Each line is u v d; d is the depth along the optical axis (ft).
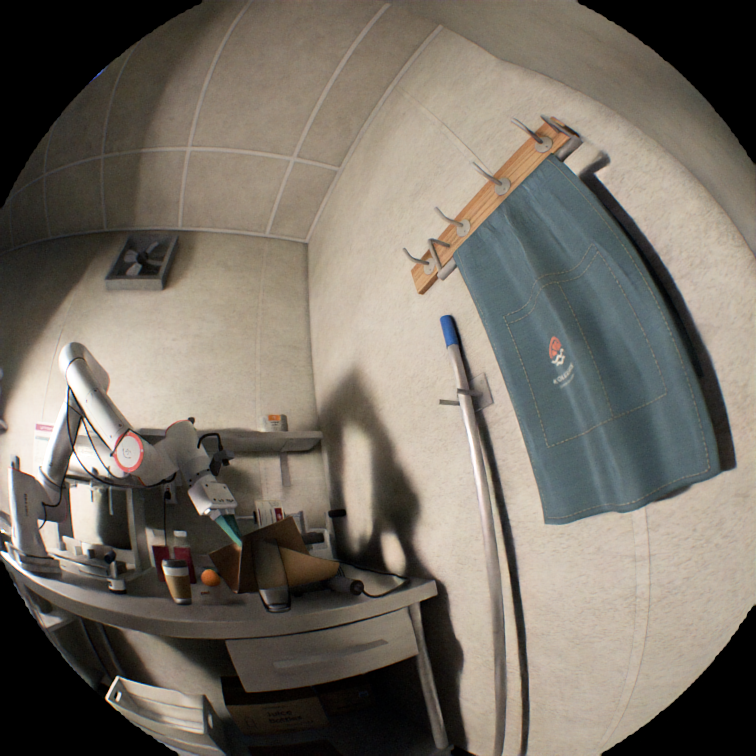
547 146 1.208
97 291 3.320
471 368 1.952
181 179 3.633
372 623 1.627
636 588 0.801
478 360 1.900
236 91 2.478
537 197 1.143
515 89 1.336
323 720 1.698
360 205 3.696
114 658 1.109
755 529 0.299
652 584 0.732
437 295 2.272
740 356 0.528
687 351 0.617
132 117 1.842
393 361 2.795
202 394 3.894
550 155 1.009
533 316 1.250
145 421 3.273
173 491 3.022
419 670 1.643
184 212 4.338
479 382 1.861
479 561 1.738
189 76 1.765
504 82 1.401
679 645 0.385
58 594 0.507
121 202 3.319
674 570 0.655
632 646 0.648
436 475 2.203
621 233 0.800
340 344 3.949
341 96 3.135
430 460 2.275
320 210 5.384
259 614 1.416
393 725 1.696
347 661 1.330
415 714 1.986
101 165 2.267
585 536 1.142
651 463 0.728
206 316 4.366
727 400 0.593
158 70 1.245
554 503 1.052
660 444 0.730
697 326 0.725
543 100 1.170
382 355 2.975
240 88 2.453
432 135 2.294
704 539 0.568
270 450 4.060
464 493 1.936
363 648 1.450
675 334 0.651
